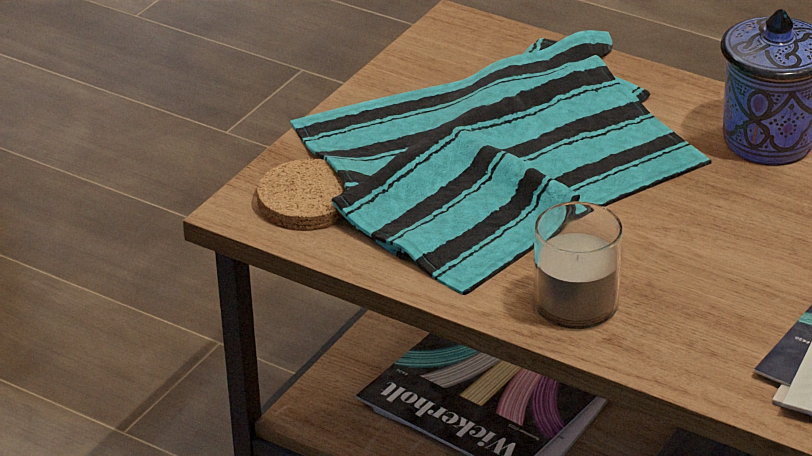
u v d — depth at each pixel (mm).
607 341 1918
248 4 3249
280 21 3206
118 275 2701
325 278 2012
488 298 1972
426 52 2328
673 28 3166
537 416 2227
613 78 2247
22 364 2562
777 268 2000
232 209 2096
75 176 2883
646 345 1912
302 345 2580
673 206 2085
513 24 2373
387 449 2207
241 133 2961
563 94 2212
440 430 2212
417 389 2266
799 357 1879
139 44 3160
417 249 2010
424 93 2253
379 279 1999
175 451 2430
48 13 3239
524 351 1916
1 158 2922
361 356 2331
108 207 2823
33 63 3122
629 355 1901
